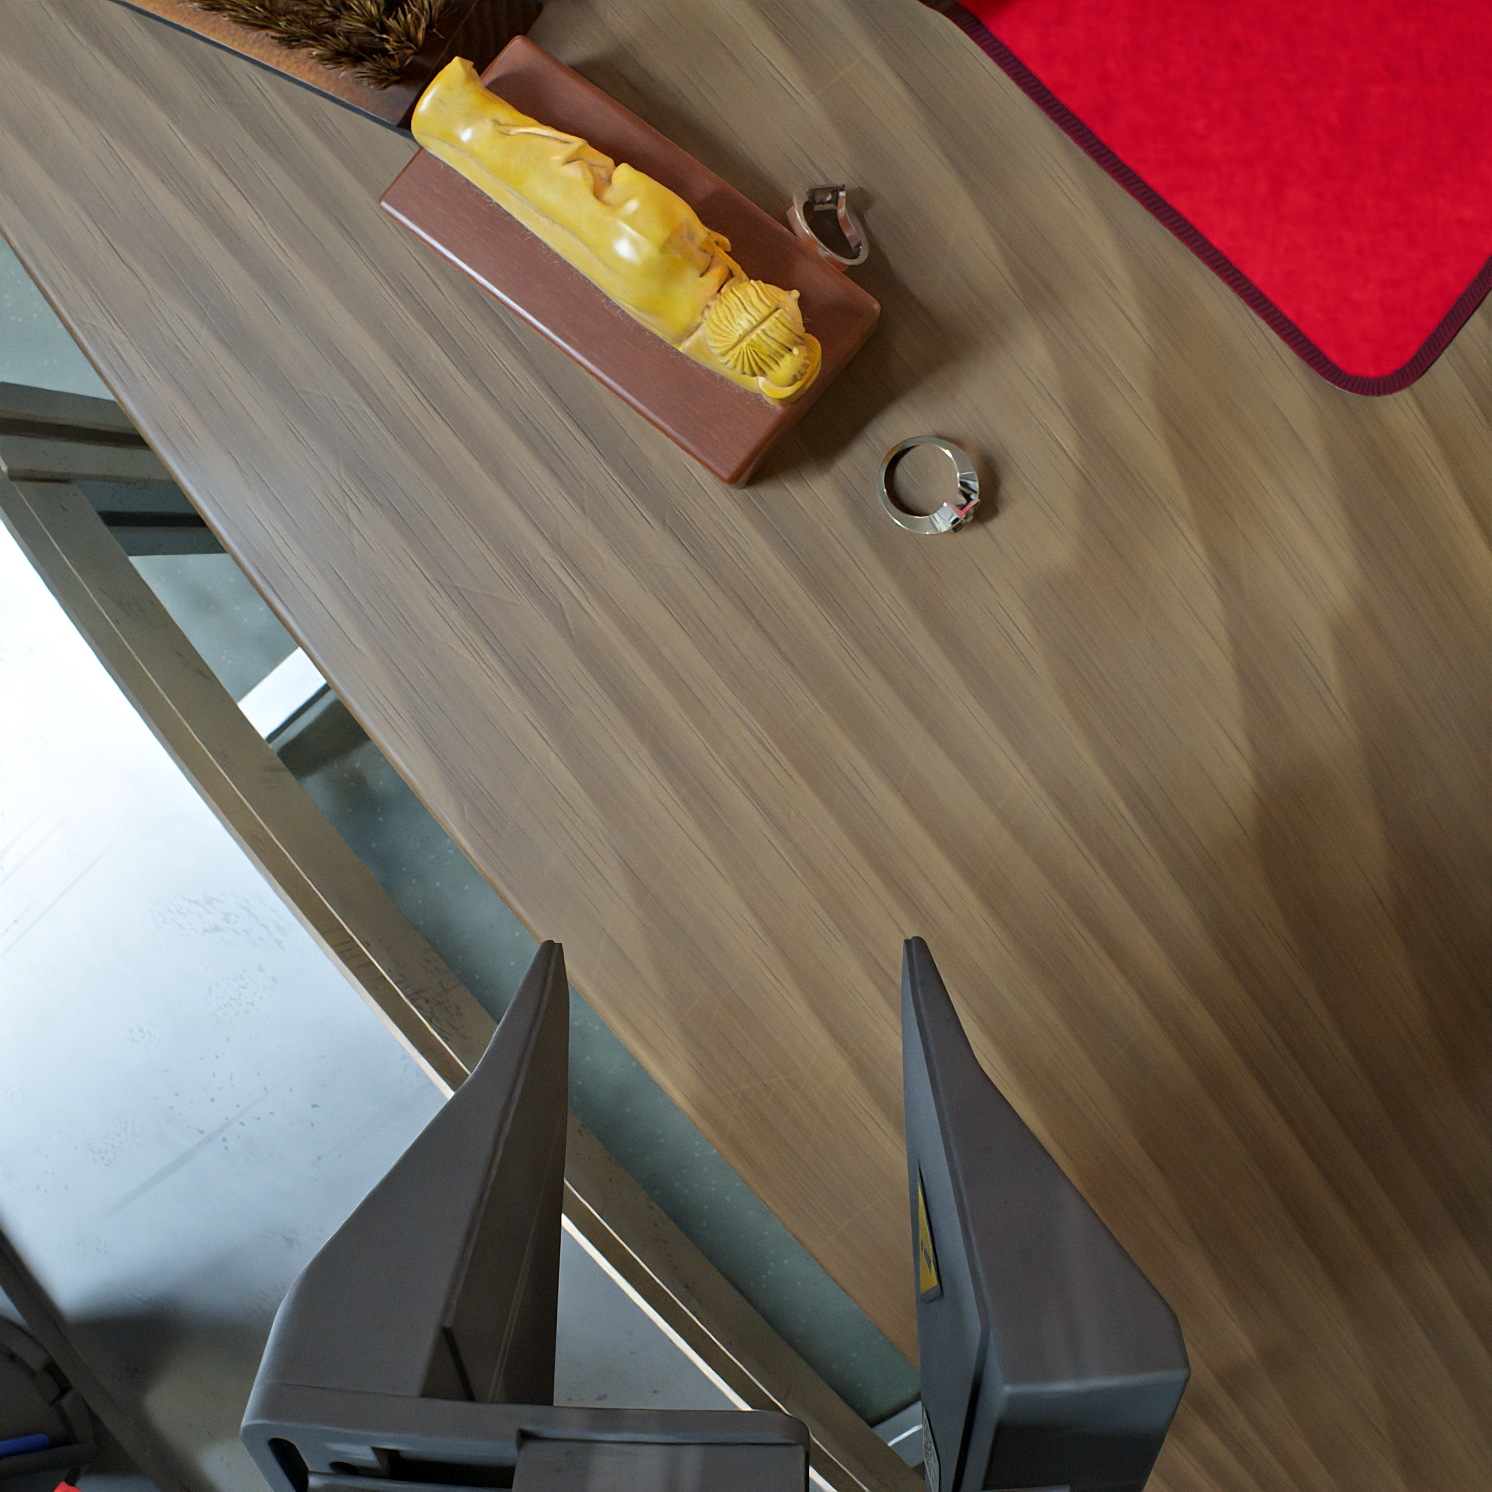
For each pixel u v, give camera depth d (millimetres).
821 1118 310
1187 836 294
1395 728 287
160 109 282
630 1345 315
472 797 303
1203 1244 309
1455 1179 303
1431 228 267
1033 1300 131
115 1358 329
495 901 1101
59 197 287
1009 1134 153
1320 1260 308
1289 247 270
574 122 255
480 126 241
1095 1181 308
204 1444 331
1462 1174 302
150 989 309
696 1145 1123
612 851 303
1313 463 279
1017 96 271
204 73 280
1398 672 285
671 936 305
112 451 375
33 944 309
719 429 263
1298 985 297
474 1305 140
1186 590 285
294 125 281
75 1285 326
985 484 285
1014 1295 132
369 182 283
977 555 287
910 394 283
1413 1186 304
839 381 284
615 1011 309
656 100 276
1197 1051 301
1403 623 283
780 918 303
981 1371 133
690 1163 1127
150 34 279
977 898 299
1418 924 293
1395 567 281
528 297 261
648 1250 340
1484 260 267
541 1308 171
